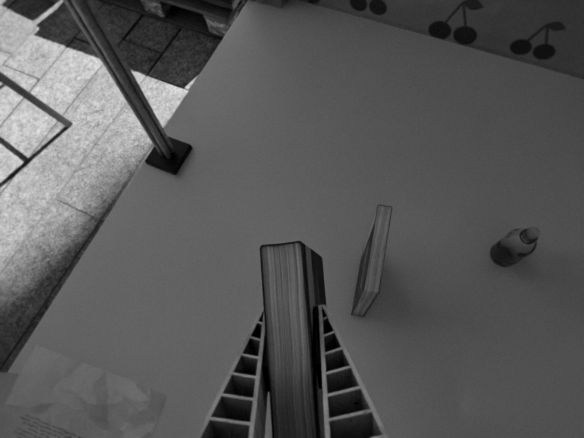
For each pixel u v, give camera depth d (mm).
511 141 715
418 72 782
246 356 161
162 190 712
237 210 690
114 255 671
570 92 748
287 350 156
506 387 567
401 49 806
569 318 597
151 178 722
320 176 707
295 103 769
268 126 752
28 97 1504
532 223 656
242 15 862
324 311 179
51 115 1624
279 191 700
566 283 617
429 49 802
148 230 685
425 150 716
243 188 706
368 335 603
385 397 570
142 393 587
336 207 683
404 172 702
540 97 747
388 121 743
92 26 464
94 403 585
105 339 620
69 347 618
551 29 705
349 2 826
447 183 690
